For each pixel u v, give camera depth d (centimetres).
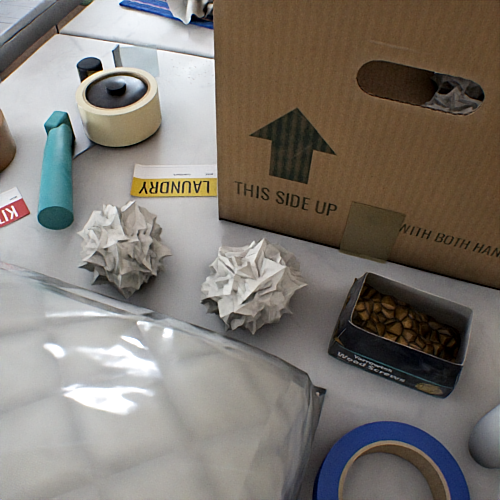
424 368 37.1
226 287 39.8
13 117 61.3
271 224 48.5
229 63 35.5
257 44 33.5
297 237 49.3
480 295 45.6
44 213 45.9
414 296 41.2
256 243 41.5
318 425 38.0
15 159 56.3
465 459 36.2
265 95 36.7
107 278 42.1
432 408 38.8
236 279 39.3
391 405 39.0
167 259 47.7
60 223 47.5
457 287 46.1
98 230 41.8
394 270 47.3
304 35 31.8
